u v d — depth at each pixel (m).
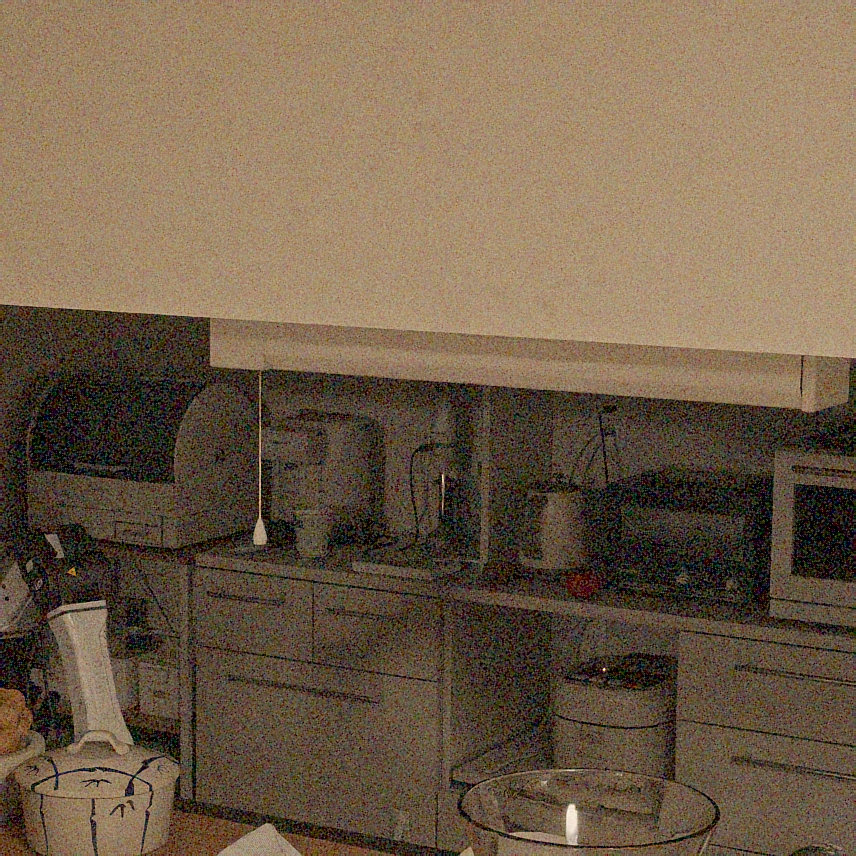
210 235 2.018
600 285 1.826
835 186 1.715
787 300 1.745
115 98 2.054
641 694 4.212
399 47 1.896
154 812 2.129
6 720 2.259
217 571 4.618
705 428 4.527
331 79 1.934
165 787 2.137
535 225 1.850
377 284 1.934
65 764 2.128
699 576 4.198
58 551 2.839
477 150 1.869
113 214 2.071
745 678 4.042
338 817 4.533
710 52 1.754
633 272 1.809
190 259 2.032
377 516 4.973
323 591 4.489
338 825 4.535
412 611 4.387
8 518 5.032
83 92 2.072
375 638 4.439
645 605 4.183
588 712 4.236
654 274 1.800
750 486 4.206
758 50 1.734
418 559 4.467
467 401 4.823
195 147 2.015
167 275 2.047
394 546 4.754
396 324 1.929
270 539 4.713
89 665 2.733
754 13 1.733
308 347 2.357
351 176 1.935
